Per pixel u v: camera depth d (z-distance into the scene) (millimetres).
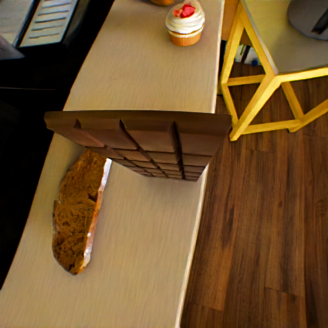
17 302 188
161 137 54
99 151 88
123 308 169
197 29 231
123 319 166
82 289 181
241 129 783
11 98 290
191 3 221
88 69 279
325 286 697
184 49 258
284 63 399
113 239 193
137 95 244
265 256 767
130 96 246
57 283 187
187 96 231
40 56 300
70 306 178
